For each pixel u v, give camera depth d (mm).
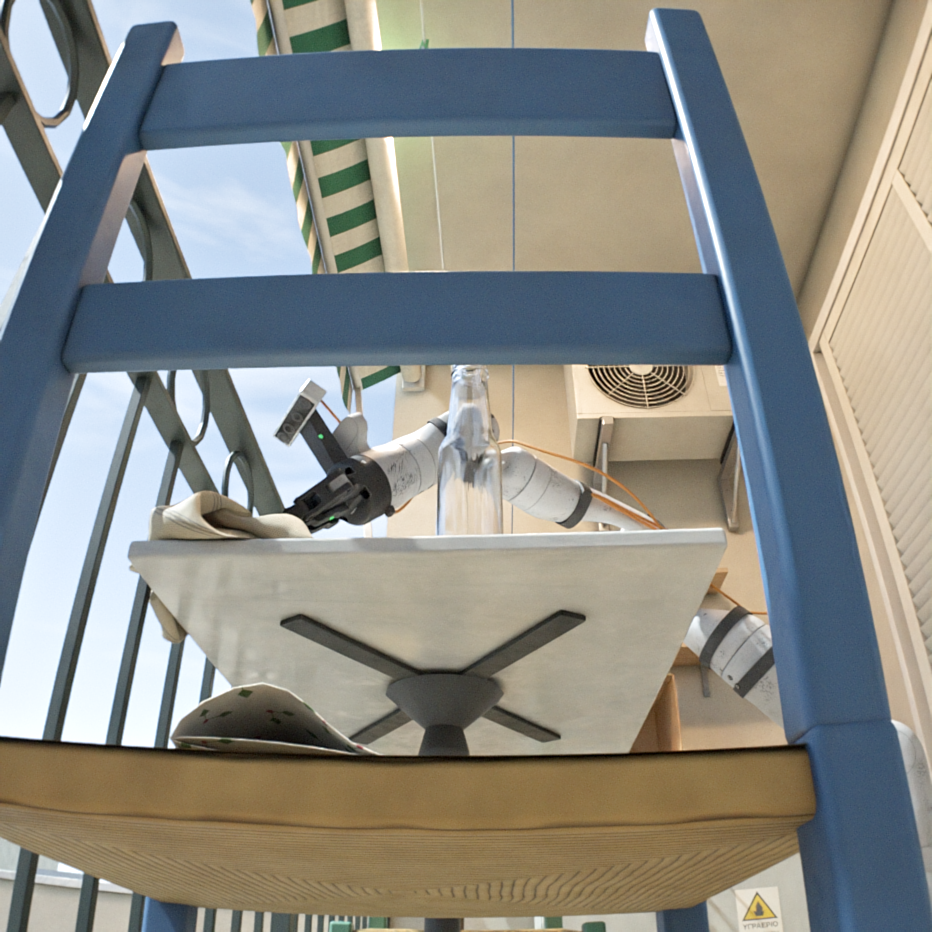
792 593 271
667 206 2797
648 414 2796
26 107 535
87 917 600
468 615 777
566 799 243
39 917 2607
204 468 929
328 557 683
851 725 246
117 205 385
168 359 334
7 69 508
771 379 313
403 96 411
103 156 385
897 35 2101
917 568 2005
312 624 783
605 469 2857
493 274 348
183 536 694
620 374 3206
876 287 2185
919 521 1985
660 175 2688
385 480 890
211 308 342
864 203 2176
